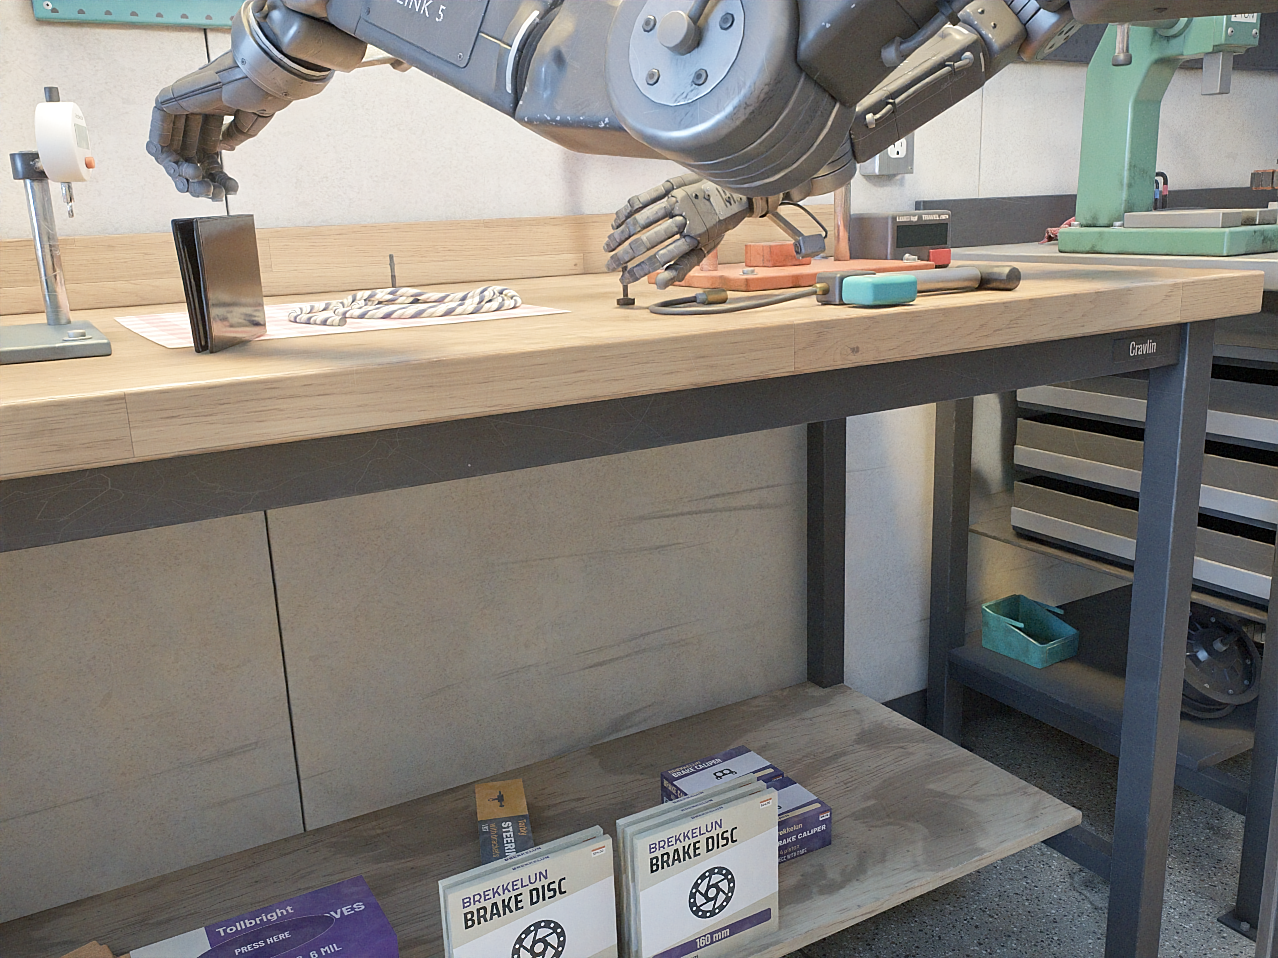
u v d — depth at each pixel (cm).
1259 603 151.3
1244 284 112.7
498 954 105.4
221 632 137.5
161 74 122.2
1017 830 138.4
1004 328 96.7
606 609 165.4
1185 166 211.7
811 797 138.1
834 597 177.6
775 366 85.0
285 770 145.2
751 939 119.3
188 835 140.4
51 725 129.7
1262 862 146.7
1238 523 181.6
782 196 99.9
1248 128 219.0
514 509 154.5
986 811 142.9
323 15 64.6
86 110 119.3
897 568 194.2
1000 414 199.6
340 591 144.1
